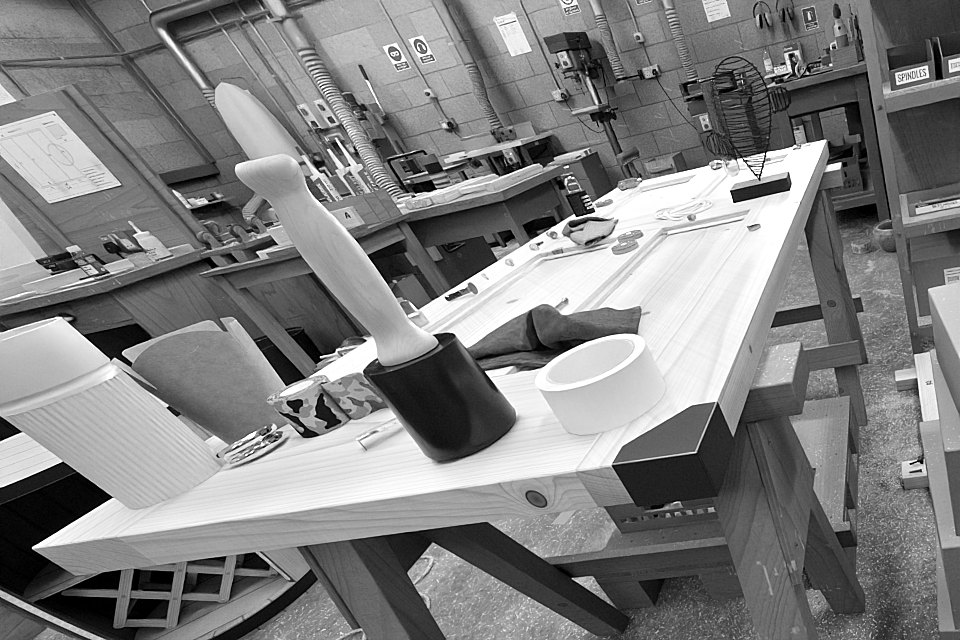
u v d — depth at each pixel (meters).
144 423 0.533
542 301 0.857
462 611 1.448
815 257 1.572
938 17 1.772
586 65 4.878
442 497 0.464
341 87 5.285
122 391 0.522
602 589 1.293
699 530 1.305
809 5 4.787
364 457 0.538
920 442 1.632
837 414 1.588
